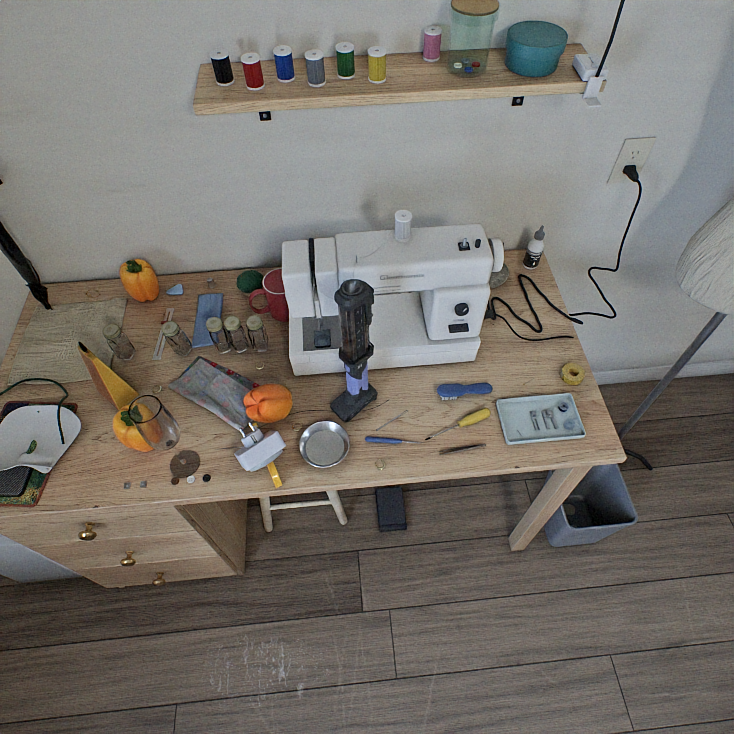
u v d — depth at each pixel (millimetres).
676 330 1774
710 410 1940
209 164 1099
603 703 1423
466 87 881
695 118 1121
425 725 1398
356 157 1119
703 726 1393
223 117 1020
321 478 1004
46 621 1548
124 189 1128
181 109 999
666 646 1501
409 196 1215
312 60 850
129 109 989
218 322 1106
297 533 1691
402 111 1045
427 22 916
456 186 1205
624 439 1875
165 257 1295
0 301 1362
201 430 1064
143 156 1070
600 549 1656
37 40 881
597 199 1277
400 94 874
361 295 813
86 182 1106
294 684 1453
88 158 1062
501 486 1777
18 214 1154
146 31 885
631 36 969
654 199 1294
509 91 888
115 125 1012
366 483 1000
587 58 893
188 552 1314
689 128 1140
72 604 1574
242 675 1466
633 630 1524
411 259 938
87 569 1349
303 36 915
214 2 860
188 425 1071
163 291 1283
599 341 1783
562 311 1238
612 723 1398
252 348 1182
